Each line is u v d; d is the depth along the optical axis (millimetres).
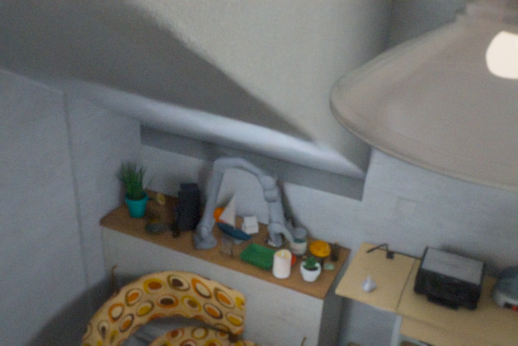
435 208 2408
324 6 1399
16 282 2394
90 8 793
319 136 1652
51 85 2209
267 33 1114
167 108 1879
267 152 2649
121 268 2926
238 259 2557
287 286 2410
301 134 1590
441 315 2131
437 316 2125
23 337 2518
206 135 2625
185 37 843
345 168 2348
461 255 2296
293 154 2356
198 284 2470
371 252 2490
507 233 2312
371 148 2425
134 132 2929
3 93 2092
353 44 1747
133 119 2893
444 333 2093
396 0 2131
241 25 1000
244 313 2465
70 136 2456
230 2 941
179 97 1507
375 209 2539
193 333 2585
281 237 2648
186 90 1341
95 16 834
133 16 772
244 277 2526
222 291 2438
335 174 2793
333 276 2477
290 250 2602
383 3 1992
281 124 1490
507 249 2340
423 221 2458
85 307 2902
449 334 2085
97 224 2775
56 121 2383
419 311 2146
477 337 2033
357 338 2894
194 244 2648
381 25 2048
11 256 2330
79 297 2833
